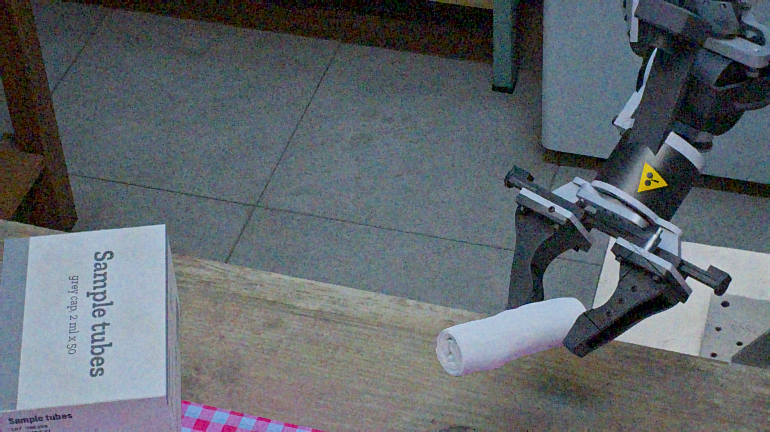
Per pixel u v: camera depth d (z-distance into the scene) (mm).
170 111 2808
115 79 2874
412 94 2811
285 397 1277
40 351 1205
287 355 1307
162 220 2623
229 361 1305
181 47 2929
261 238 2585
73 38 2961
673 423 1242
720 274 1127
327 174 2681
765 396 1257
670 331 1764
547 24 2494
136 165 2717
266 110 2799
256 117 2787
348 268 2531
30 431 1182
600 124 2580
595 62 2509
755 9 2375
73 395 1175
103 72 2889
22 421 1175
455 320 1325
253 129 2766
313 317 1334
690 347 1747
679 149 1158
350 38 2925
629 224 1161
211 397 1280
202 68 2885
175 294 1316
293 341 1317
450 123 2755
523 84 2817
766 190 2610
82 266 1264
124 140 2761
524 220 1194
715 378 1271
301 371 1294
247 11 2993
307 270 2532
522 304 1173
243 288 1360
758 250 2519
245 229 2601
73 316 1228
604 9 2446
